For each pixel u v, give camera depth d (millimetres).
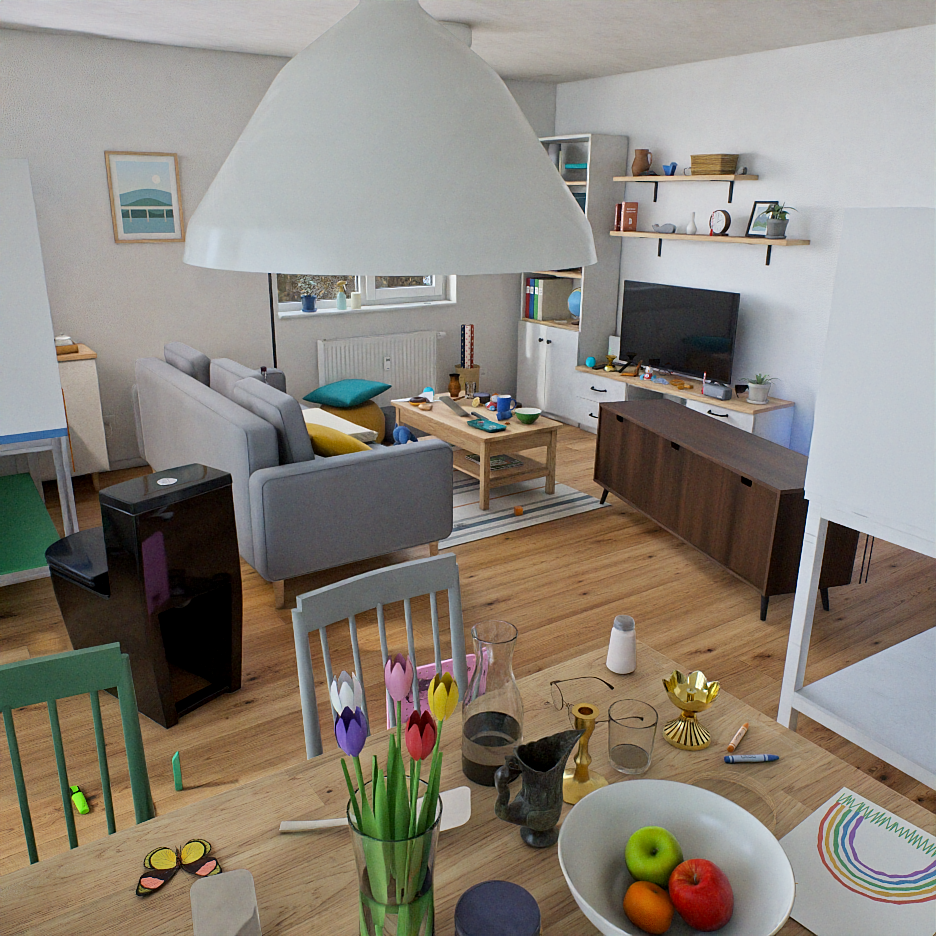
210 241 624
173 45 4703
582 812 1137
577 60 5125
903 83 4153
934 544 2034
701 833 1150
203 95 4865
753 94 4857
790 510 3180
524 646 3157
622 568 3825
